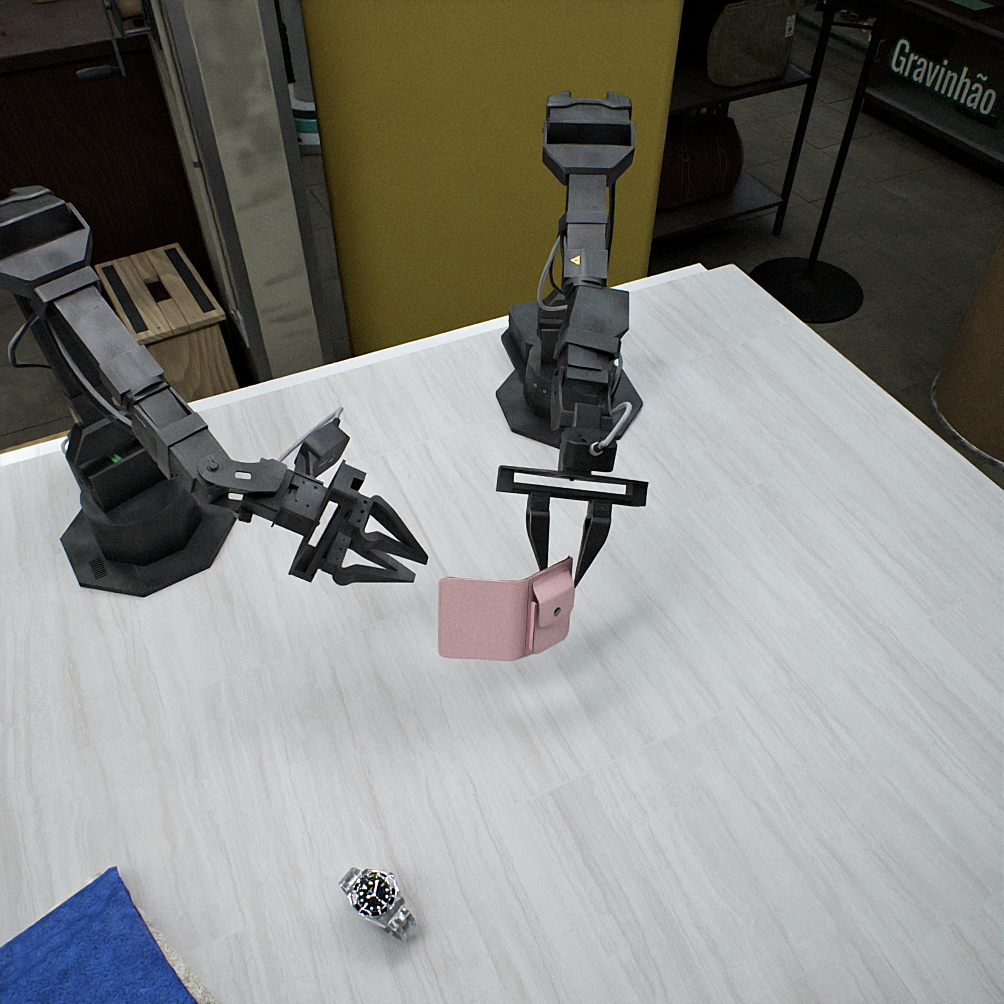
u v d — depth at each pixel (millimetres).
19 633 1053
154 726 968
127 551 1094
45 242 838
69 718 975
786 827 890
